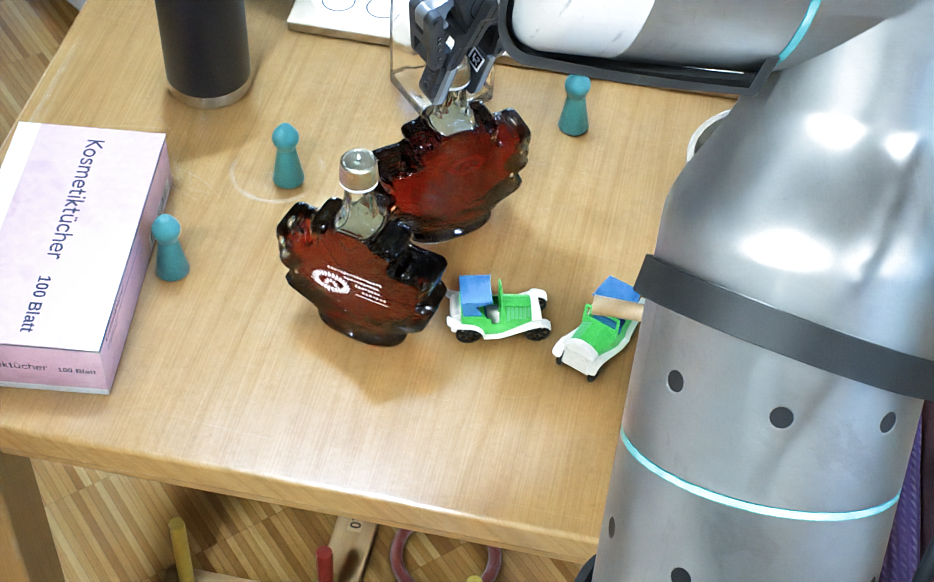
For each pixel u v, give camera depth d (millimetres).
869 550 585
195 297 1263
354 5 1486
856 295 539
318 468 1157
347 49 1464
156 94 1418
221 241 1303
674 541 582
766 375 551
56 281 1200
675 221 570
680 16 522
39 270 1206
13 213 1245
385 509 1148
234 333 1239
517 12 541
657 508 585
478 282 1216
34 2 2661
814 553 571
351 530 1974
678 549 581
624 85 1438
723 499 568
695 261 559
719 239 550
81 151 1291
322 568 1808
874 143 545
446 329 1246
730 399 558
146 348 1228
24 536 1366
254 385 1206
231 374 1213
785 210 542
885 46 537
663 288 566
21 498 1344
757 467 561
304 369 1217
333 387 1206
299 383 1208
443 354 1229
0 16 2635
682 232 565
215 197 1336
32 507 1372
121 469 1184
